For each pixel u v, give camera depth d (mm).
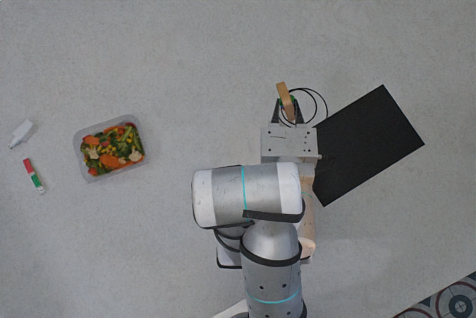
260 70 1814
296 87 1802
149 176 1766
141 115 1797
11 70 1830
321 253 1717
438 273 1701
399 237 1720
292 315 1189
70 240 1738
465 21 1826
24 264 1730
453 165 1752
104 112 1801
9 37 1848
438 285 1695
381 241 1720
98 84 1817
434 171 1751
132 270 1720
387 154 1760
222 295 1703
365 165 1756
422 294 1692
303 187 1395
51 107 1807
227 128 1785
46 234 1743
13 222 1751
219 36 1835
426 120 1777
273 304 1161
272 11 1845
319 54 1818
